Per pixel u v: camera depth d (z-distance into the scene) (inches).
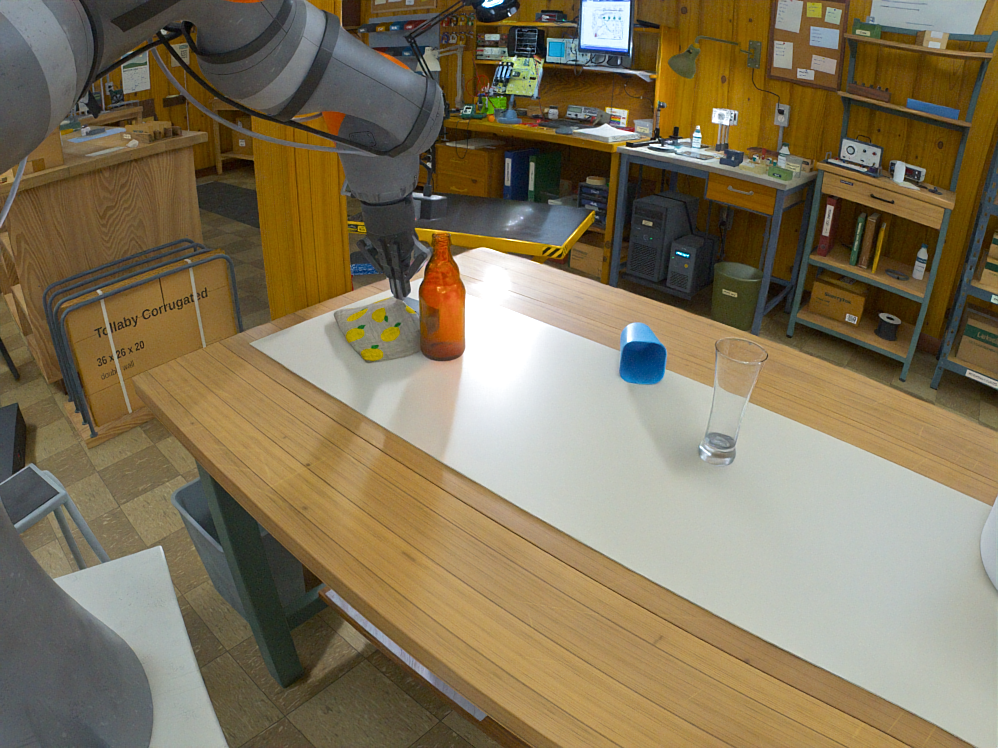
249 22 19.28
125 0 15.62
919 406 33.19
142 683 15.60
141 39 17.93
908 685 16.94
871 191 88.42
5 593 10.97
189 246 85.16
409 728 45.02
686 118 125.16
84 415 75.92
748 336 40.59
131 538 60.82
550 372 35.37
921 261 93.13
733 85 114.97
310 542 23.48
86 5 13.58
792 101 108.12
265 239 43.53
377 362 35.88
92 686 13.12
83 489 66.90
